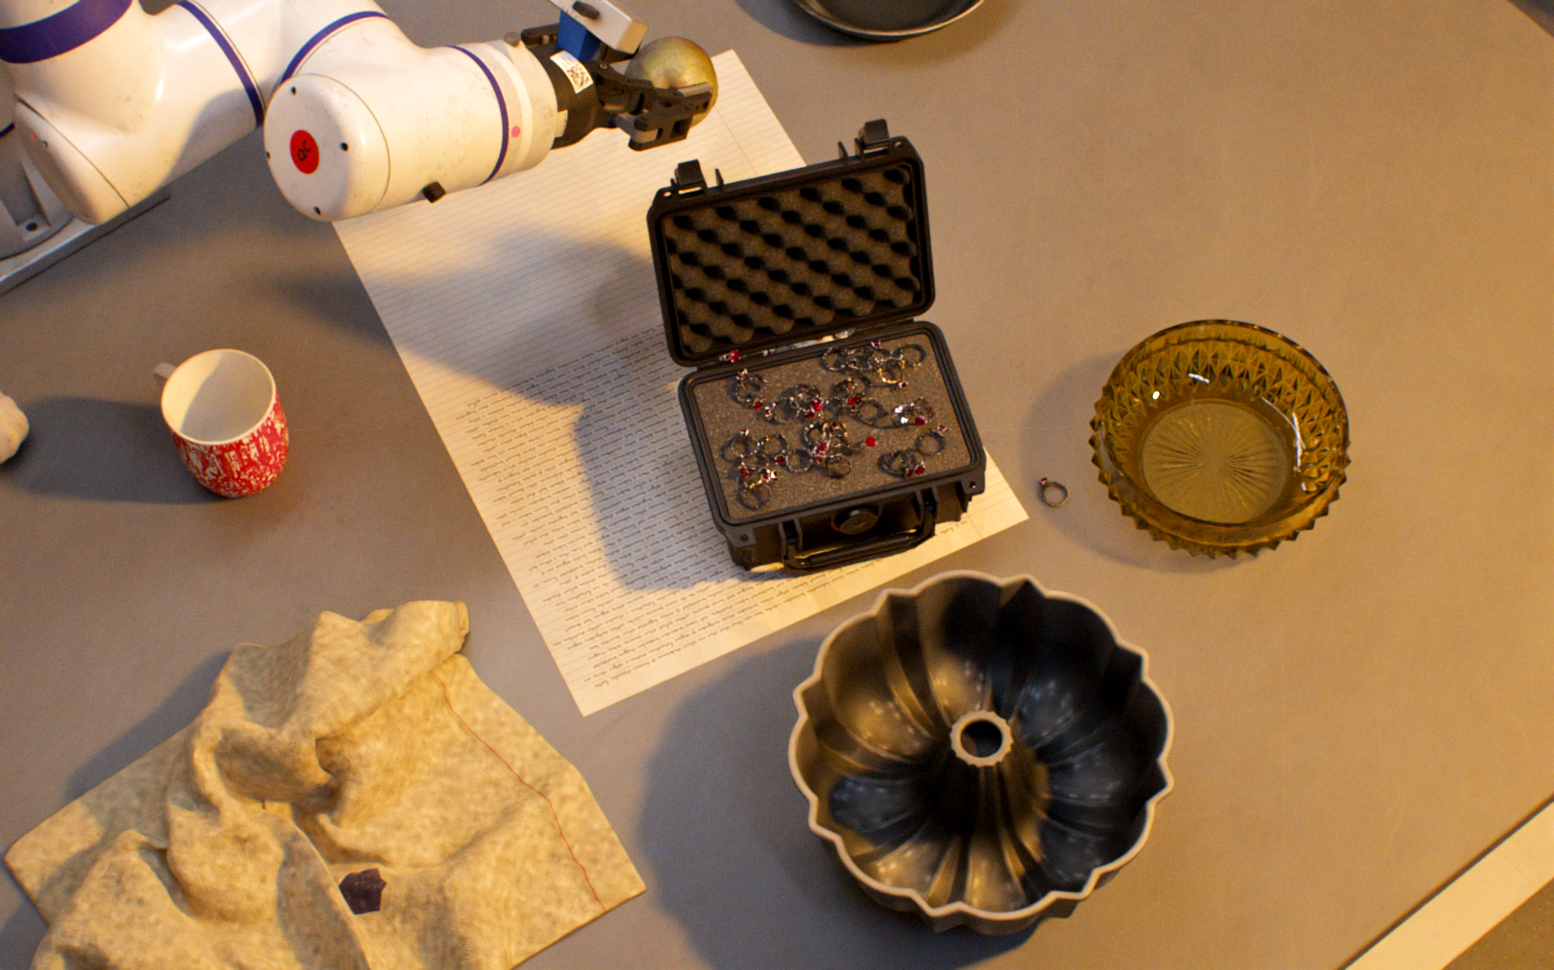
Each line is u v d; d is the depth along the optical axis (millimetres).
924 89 2234
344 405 2083
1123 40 2257
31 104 1771
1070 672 1924
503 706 1941
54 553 2020
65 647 1978
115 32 1755
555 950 1850
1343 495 2026
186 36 1805
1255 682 1946
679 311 1977
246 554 2016
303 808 1897
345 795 1869
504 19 2281
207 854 1843
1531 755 1913
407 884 1848
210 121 1813
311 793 1888
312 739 1841
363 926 1853
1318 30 2259
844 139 2208
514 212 2176
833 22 2220
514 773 1913
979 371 2089
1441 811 1892
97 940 1805
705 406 1992
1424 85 2226
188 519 2033
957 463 1963
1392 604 1977
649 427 2067
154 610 1993
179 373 1995
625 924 1859
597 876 1871
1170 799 1900
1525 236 2146
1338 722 1929
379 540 2020
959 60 2249
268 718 1881
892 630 1912
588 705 1946
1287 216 2160
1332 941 1843
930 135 2209
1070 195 2175
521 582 1999
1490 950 2672
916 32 2214
